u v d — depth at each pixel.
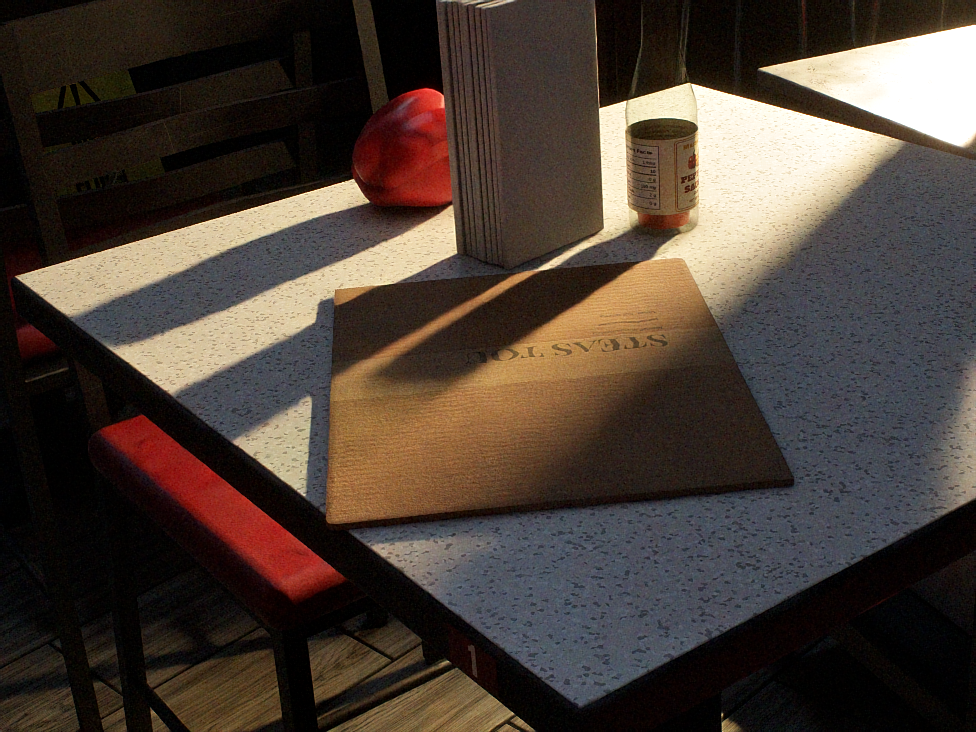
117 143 1.435
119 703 1.852
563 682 0.611
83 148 1.413
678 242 1.015
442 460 0.768
